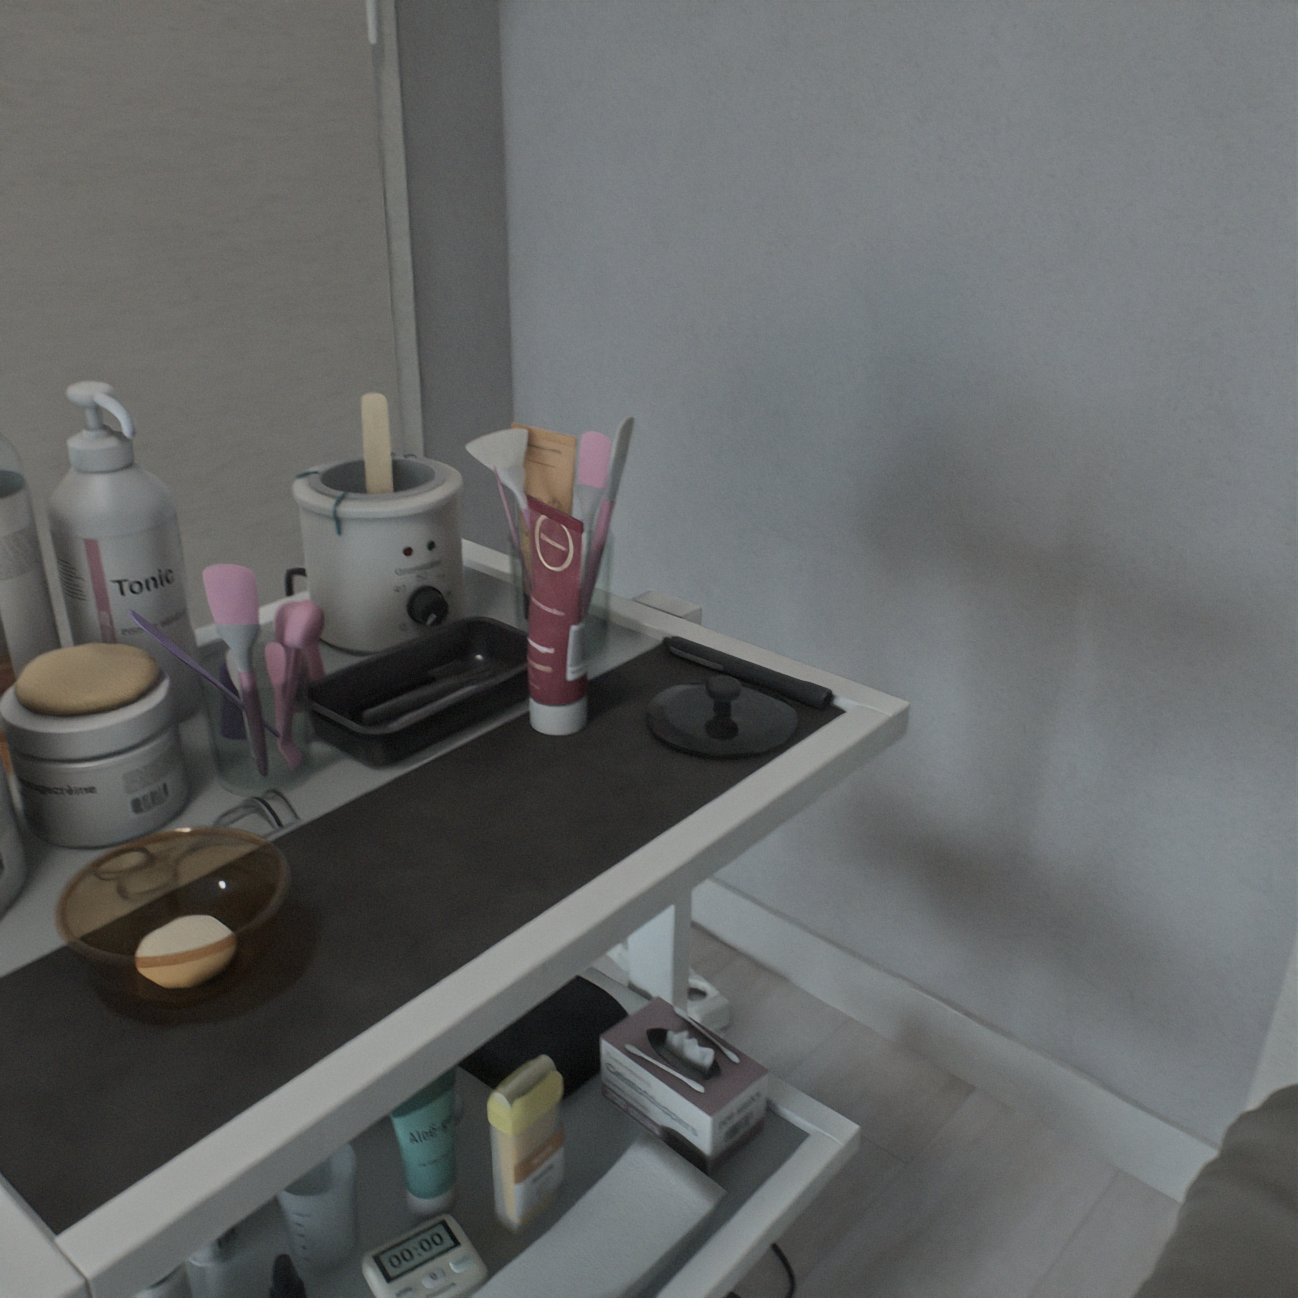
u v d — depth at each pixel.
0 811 0.619
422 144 1.588
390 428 1.650
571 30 1.546
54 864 0.666
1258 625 1.227
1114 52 1.147
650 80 1.493
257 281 1.439
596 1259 0.864
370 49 1.464
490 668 0.868
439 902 0.641
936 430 1.391
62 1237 0.456
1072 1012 1.522
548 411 1.790
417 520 0.848
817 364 1.466
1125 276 1.204
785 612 1.619
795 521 1.561
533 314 1.747
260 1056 0.545
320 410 1.557
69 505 0.725
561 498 0.897
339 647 0.887
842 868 1.697
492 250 1.722
